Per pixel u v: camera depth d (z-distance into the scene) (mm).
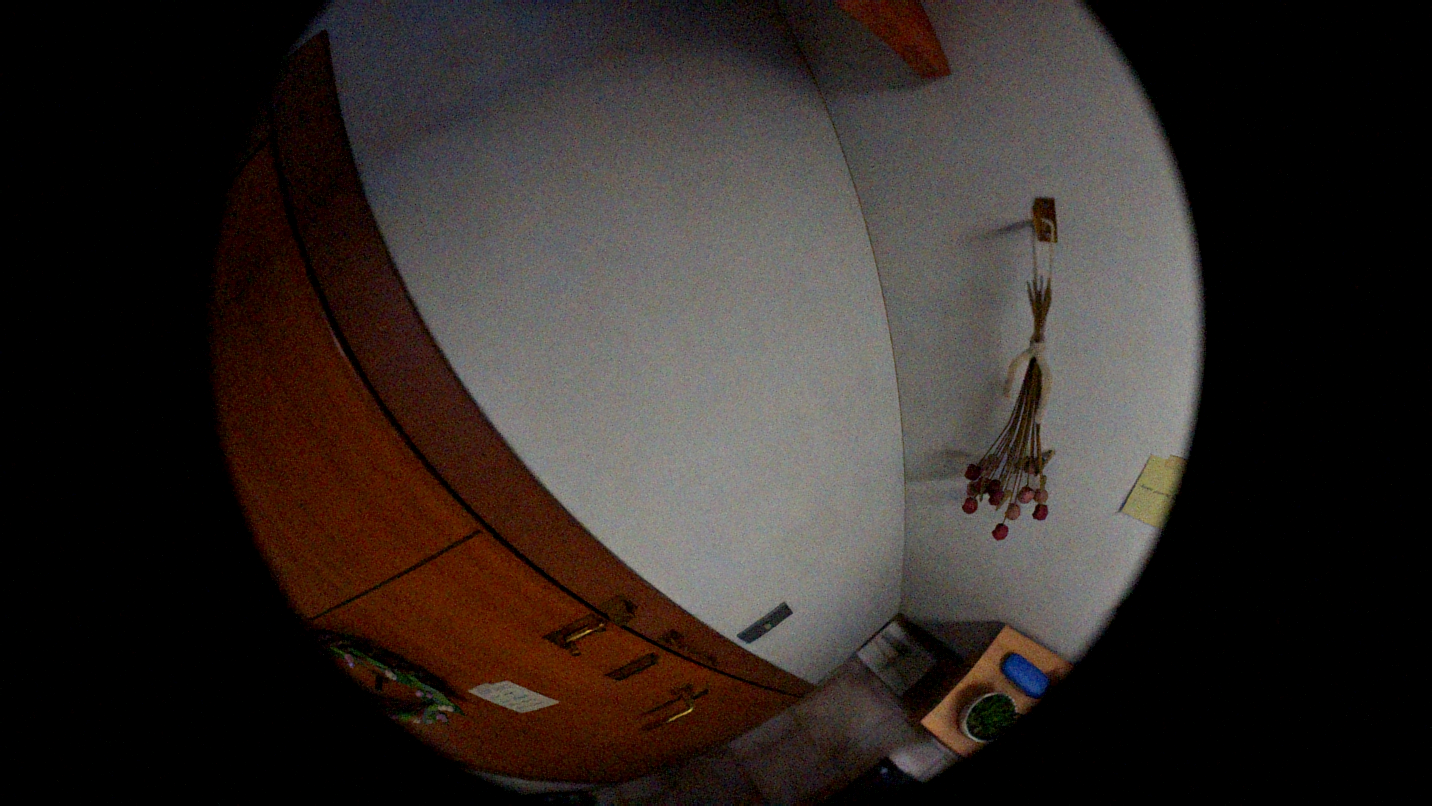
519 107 238
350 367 197
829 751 623
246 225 111
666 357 347
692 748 668
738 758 704
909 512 683
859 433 518
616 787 593
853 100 334
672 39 279
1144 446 151
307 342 170
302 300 163
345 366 194
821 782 491
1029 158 199
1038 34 120
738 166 340
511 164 249
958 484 491
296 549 153
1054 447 283
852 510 570
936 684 697
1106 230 156
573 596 339
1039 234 195
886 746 544
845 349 460
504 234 259
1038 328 225
